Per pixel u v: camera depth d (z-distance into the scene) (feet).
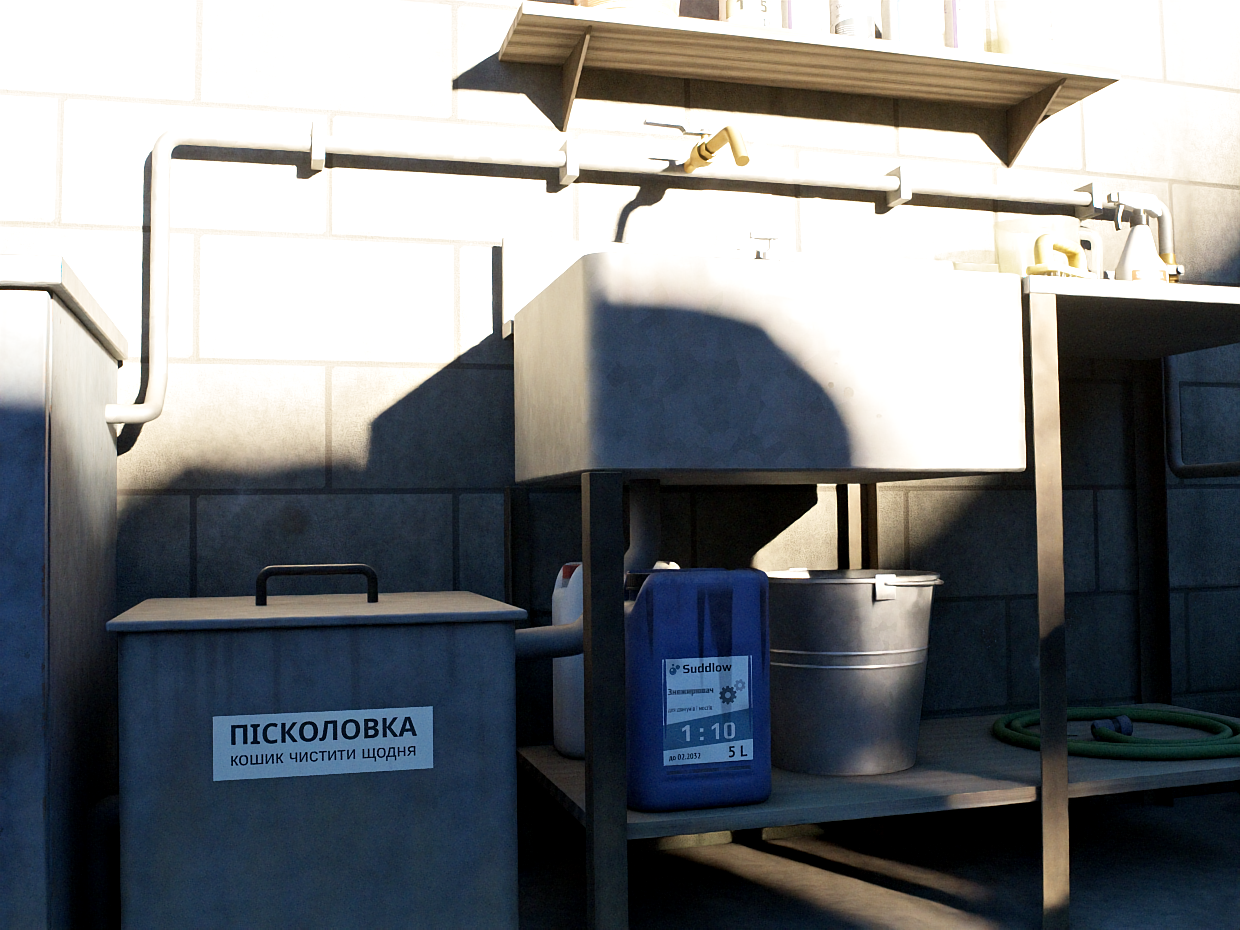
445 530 6.382
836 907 5.558
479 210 6.507
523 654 5.301
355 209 6.325
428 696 4.561
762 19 6.481
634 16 6.098
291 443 6.189
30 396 4.041
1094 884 5.802
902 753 5.564
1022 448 5.214
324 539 6.211
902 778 5.403
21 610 4.003
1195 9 7.887
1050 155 7.513
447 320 6.435
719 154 6.381
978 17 6.895
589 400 4.733
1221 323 6.114
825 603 5.438
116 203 6.005
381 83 6.398
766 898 5.714
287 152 6.248
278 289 6.204
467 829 4.577
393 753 4.514
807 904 5.611
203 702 4.340
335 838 4.443
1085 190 7.429
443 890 4.542
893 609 5.455
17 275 3.992
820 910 5.519
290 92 6.266
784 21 6.636
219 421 6.098
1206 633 7.672
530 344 5.736
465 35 6.533
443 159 6.323
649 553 5.472
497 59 6.576
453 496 6.408
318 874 4.421
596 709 4.635
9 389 4.024
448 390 6.420
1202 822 6.915
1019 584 7.308
